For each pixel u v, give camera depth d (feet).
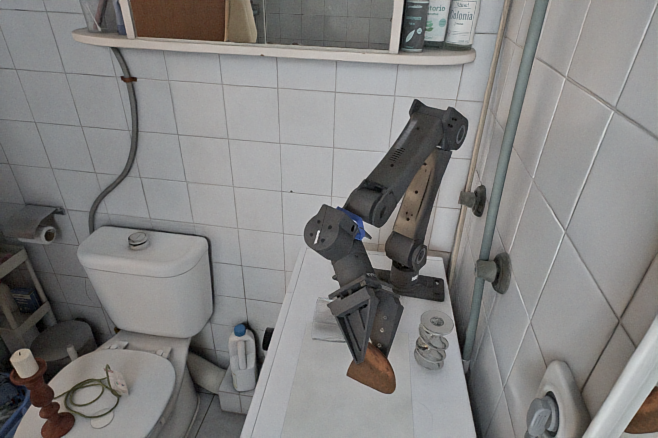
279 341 2.694
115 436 3.563
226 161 3.970
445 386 2.434
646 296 1.136
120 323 4.603
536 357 1.809
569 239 1.629
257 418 2.233
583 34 1.696
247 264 4.607
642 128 1.242
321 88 3.463
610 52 1.467
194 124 3.823
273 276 4.638
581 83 1.665
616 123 1.378
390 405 2.316
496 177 2.235
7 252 5.051
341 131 3.629
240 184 4.080
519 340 2.031
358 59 2.785
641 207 1.198
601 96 1.497
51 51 3.682
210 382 5.292
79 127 4.039
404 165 2.331
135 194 4.353
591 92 1.581
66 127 4.064
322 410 2.279
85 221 4.664
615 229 1.315
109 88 3.773
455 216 3.880
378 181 2.307
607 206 1.376
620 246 1.279
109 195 4.417
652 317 1.104
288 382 2.429
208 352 5.525
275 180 3.993
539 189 1.993
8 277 5.381
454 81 3.265
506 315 2.260
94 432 3.586
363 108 3.492
